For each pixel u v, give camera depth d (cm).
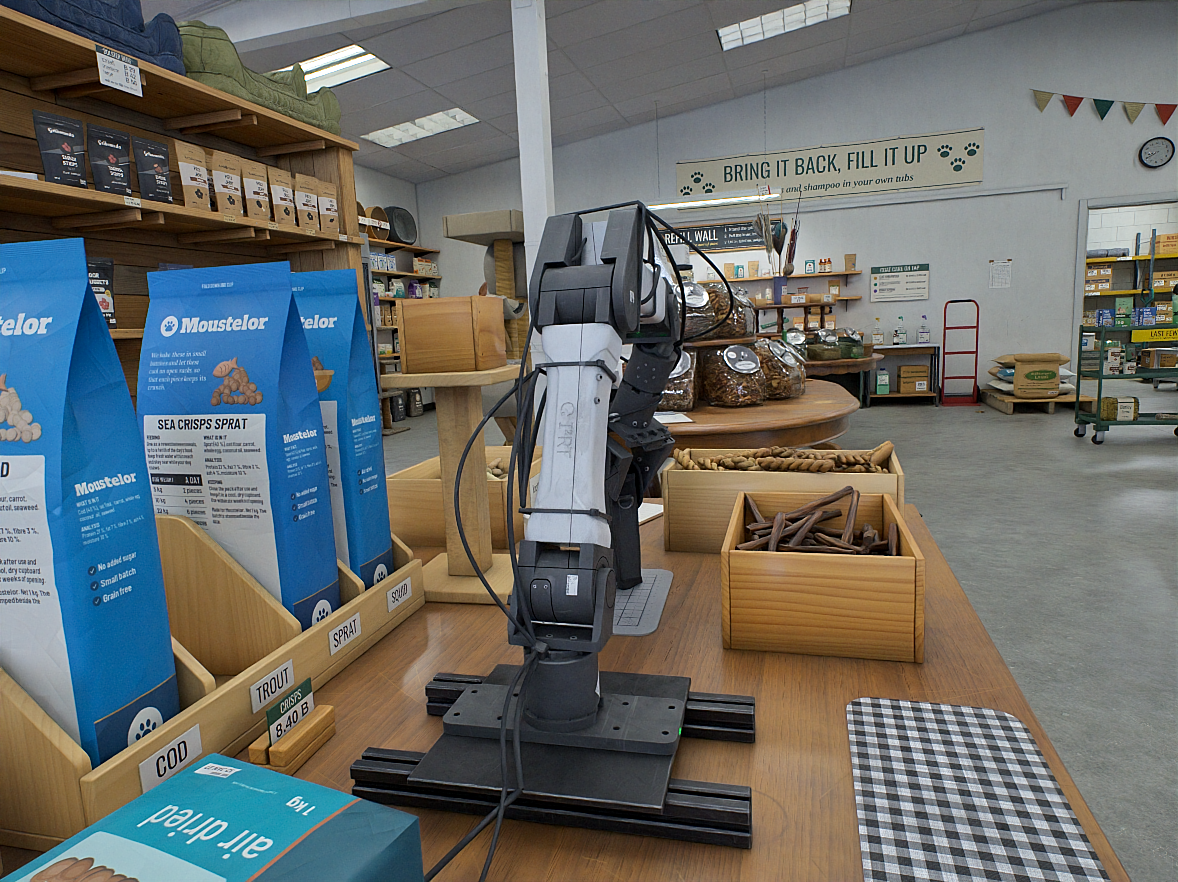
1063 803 56.0
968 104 822.8
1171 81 769.8
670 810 53.7
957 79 822.1
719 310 293.0
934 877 49.3
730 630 84.6
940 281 857.2
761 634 83.4
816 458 127.1
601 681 70.8
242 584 78.6
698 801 53.5
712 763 63.1
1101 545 334.6
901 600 78.8
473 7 560.0
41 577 55.4
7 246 57.7
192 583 80.2
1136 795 165.6
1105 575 298.0
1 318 57.3
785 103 874.5
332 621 82.1
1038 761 61.2
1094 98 785.9
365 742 69.0
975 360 834.8
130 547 60.0
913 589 78.3
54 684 56.9
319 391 90.6
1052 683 215.4
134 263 296.8
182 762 61.7
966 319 855.7
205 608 80.3
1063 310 827.4
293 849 41.5
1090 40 783.5
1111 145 792.1
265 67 599.7
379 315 820.1
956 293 854.5
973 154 828.0
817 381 362.6
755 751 64.6
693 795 54.2
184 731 62.1
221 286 82.0
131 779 57.1
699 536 119.8
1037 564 313.9
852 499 102.8
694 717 66.6
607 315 65.1
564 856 52.9
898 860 50.9
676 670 80.1
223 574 79.0
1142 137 783.7
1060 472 481.9
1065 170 806.9
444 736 62.5
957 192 838.7
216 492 80.2
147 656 61.6
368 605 89.2
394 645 90.1
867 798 57.5
